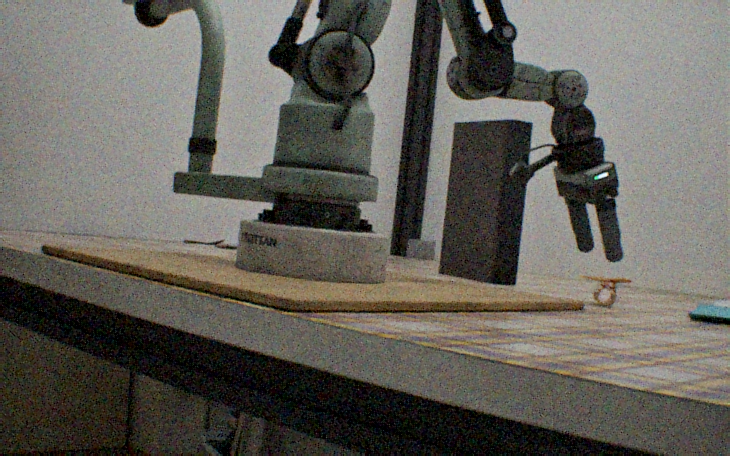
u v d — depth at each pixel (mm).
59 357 2456
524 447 521
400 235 1830
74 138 1344
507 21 927
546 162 1011
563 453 503
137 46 1406
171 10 1106
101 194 1385
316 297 693
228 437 2251
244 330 678
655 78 1511
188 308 726
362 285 857
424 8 1828
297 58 923
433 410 568
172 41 1450
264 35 1578
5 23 1247
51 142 1318
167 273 770
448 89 1814
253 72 1568
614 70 1566
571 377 493
